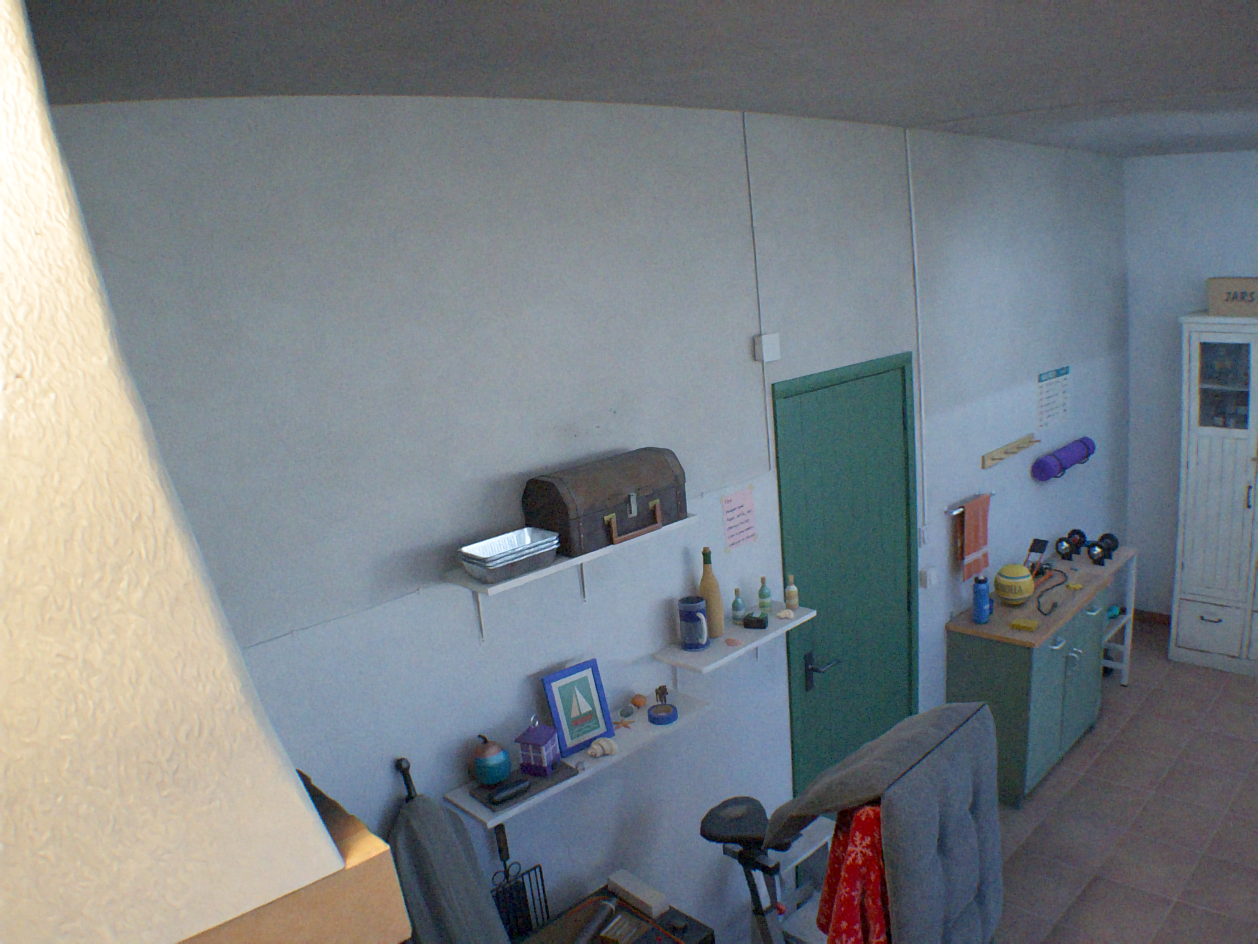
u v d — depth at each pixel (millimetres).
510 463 2409
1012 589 4094
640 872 2896
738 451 3003
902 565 3772
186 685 827
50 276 755
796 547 3266
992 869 2327
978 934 2284
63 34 1186
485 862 2472
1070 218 4677
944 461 3923
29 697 732
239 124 1838
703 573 2882
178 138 1755
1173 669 5031
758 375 3034
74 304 769
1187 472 4870
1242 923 2957
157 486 818
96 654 774
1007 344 4246
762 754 3259
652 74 2164
